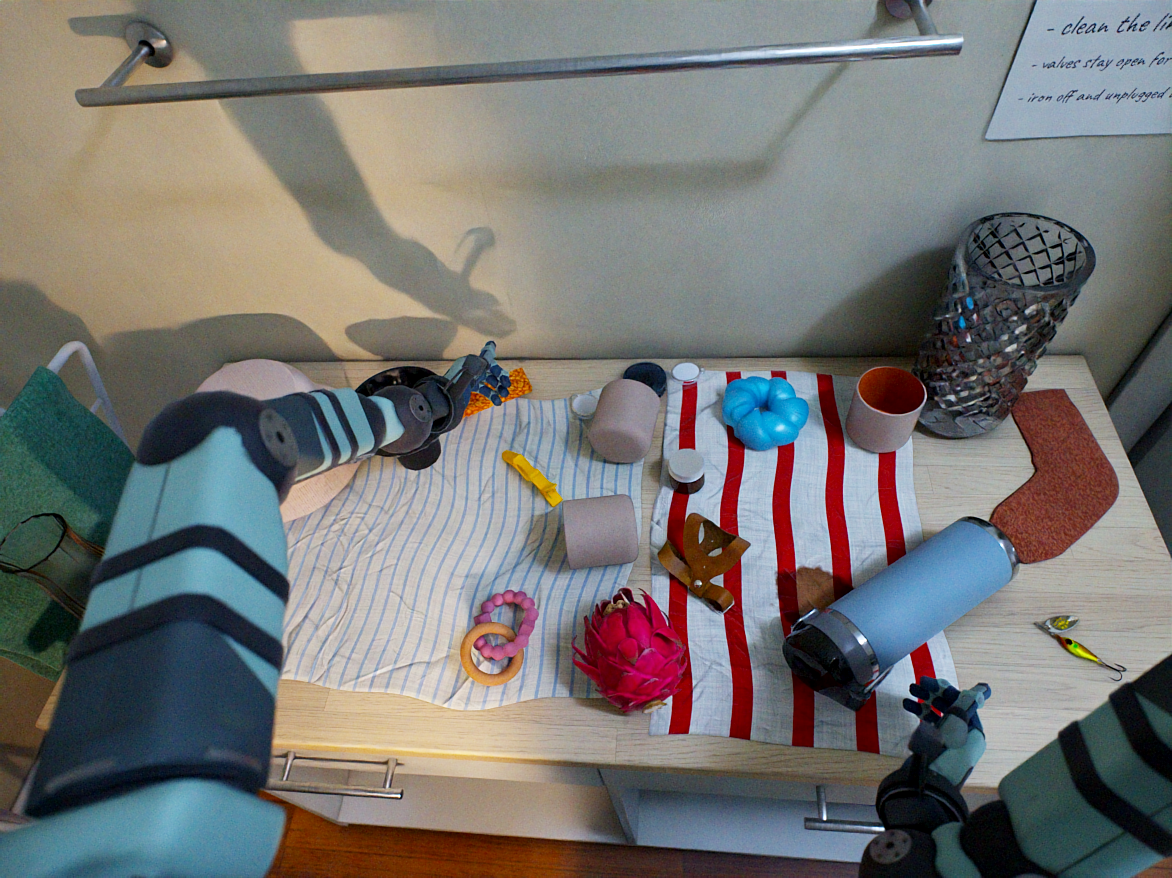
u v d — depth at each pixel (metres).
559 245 0.891
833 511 0.856
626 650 0.677
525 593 0.807
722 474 0.903
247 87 0.642
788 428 0.895
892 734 0.703
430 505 0.919
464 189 0.838
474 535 0.886
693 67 0.596
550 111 0.753
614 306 0.966
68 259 0.978
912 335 0.964
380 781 1.488
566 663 0.778
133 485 0.406
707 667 0.761
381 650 0.808
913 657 0.746
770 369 1.000
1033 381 0.942
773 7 0.656
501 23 0.686
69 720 0.309
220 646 0.337
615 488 0.906
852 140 0.752
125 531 0.381
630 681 0.681
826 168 0.779
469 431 0.986
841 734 0.708
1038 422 0.898
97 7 0.706
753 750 0.708
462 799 1.451
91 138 0.824
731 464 0.911
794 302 0.934
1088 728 0.444
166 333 1.084
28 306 1.061
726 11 0.662
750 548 0.838
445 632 0.814
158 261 0.968
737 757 0.706
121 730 0.292
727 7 0.659
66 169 0.861
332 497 0.931
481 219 0.870
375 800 1.467
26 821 1.244
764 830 1.365
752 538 0.846
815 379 0.979
